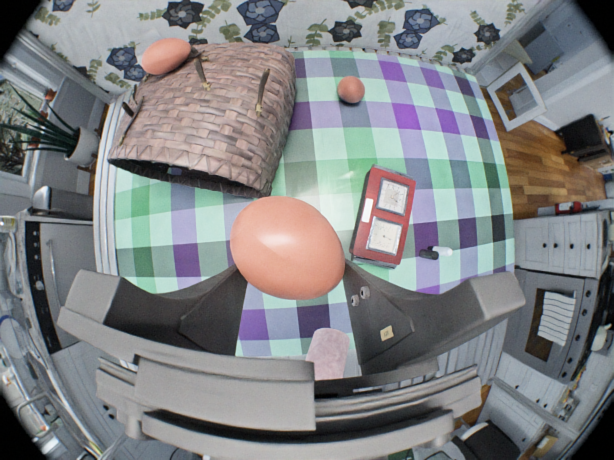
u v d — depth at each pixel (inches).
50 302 16.99
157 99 8.70
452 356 16.44
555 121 46.56
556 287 28.69
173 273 15.91
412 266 16.53
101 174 16.05
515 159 51.52
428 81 17.24
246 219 4.26
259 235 4.05
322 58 16.93
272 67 10.26
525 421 21.95
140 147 8.13
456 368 16.46
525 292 40.75
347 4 11.38
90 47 7.17
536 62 47.00
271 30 14.22
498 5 5.97
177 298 2.34
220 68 9.41
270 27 13.81
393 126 16.88
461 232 16.78
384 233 15.33
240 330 15.95
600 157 32.83
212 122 9.06
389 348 2.97
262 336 15.99
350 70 16.96
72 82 27.64
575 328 18.95
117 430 18.98
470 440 30.30
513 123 46.63
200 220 16.14
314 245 4.25
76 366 18.19
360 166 16.65
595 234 16.79
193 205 16.15
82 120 38.62
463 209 16.86
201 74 8.85
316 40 16.12
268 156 11.57
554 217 31.56
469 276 16.69
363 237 15.01
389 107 16.94
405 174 15.53
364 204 15.09
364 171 16.65
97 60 9.28
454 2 8.31
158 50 7.05
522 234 44.77
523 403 9.37
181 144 8.55
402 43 15.75
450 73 17.44
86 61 8.35
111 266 15.69
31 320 10.63
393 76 17.10
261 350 15.94
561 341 21.11
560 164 53.38
